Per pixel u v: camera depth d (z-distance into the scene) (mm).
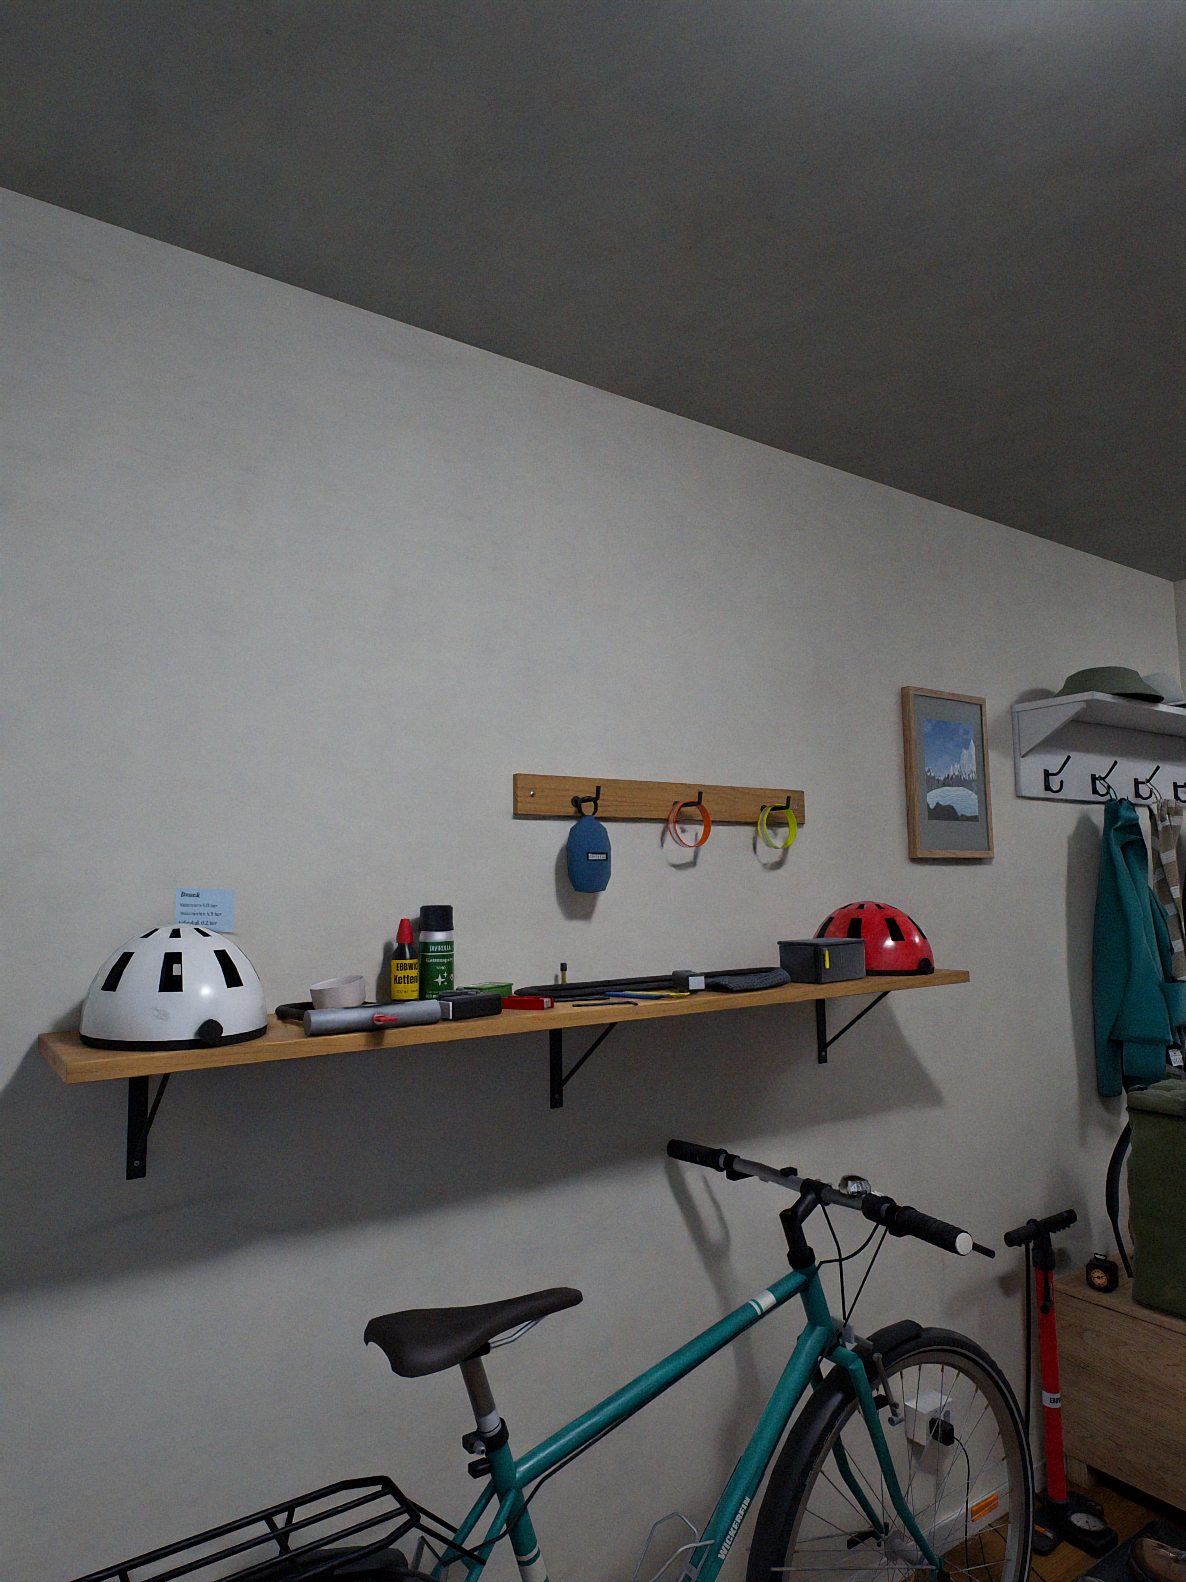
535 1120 1653
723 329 1680
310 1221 1426
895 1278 2124
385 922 1532
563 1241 1663
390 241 1438
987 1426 2256
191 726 1393
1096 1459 2314
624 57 1125
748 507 2075
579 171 1303
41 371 1323
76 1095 1271
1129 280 1561
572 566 1799
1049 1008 2547
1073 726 2702
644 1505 1709
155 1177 1315
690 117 1215
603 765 1799
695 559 1975
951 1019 2313
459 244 1447
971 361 1796
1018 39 1110
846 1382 1540
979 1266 2291
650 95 1180
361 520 1569
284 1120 1418
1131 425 2061
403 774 1572
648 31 1092
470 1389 1193
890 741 2275
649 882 1836
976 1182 2312
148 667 1367
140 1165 1303
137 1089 1309
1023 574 2659
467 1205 1569
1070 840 2675
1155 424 2058
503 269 1507
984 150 1278
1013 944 2481
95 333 1366
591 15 1070
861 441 2114
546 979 1690
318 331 1556
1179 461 2243
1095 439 2123
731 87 1170
